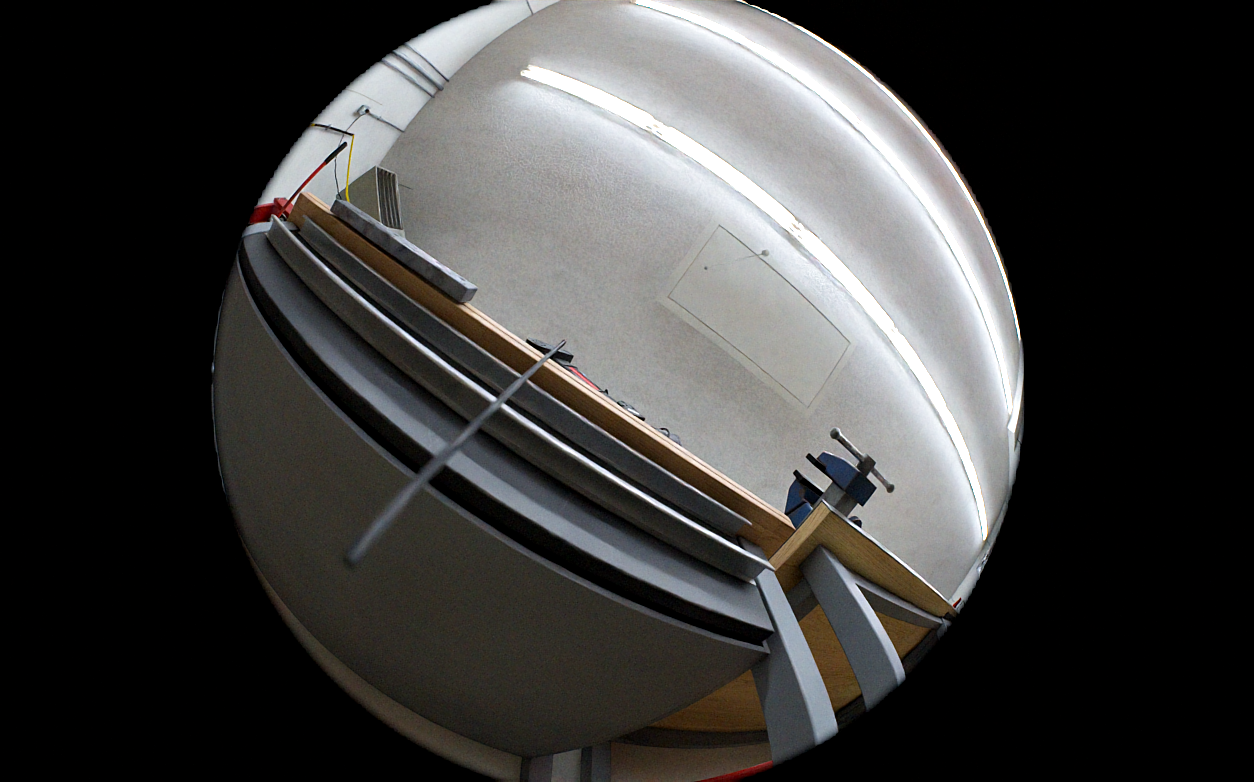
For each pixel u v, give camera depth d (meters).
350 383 0.242
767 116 2.190
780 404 2.743
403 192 2.338
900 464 2.891
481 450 0.300
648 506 0.360
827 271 2.495
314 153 1.300
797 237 2.405
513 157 2.309
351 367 0.258
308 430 0.234
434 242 2.454
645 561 0.304
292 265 0.291
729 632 0.302
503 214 2.419
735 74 2.085
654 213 2.425
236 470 0.254
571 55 2.056
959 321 2.535
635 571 0.282
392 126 1.994
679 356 2.661
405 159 2.261
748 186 2.324
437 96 2.107
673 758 0.576
